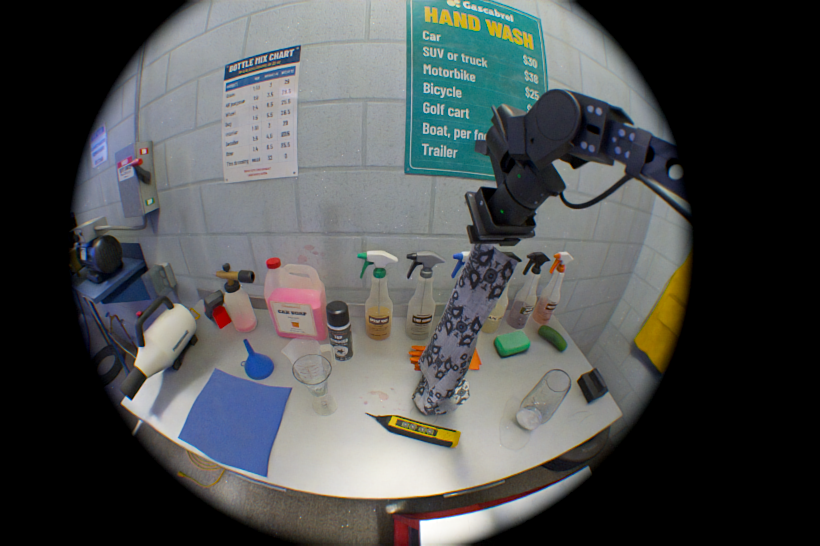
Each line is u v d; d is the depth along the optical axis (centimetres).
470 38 45.5
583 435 28.1
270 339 69.0
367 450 37.5
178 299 82.7
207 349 58.4
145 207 56.5
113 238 55.5
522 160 20.1
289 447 35.6
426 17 43.1
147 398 31.8
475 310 37.7
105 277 54.5
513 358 61.1
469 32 44.5
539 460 27.3
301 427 41.5
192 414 34.7
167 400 35.0
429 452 36.5
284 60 48.6
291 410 45.7
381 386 55.8
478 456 33.3
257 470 27.4
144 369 33.5
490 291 35.6
